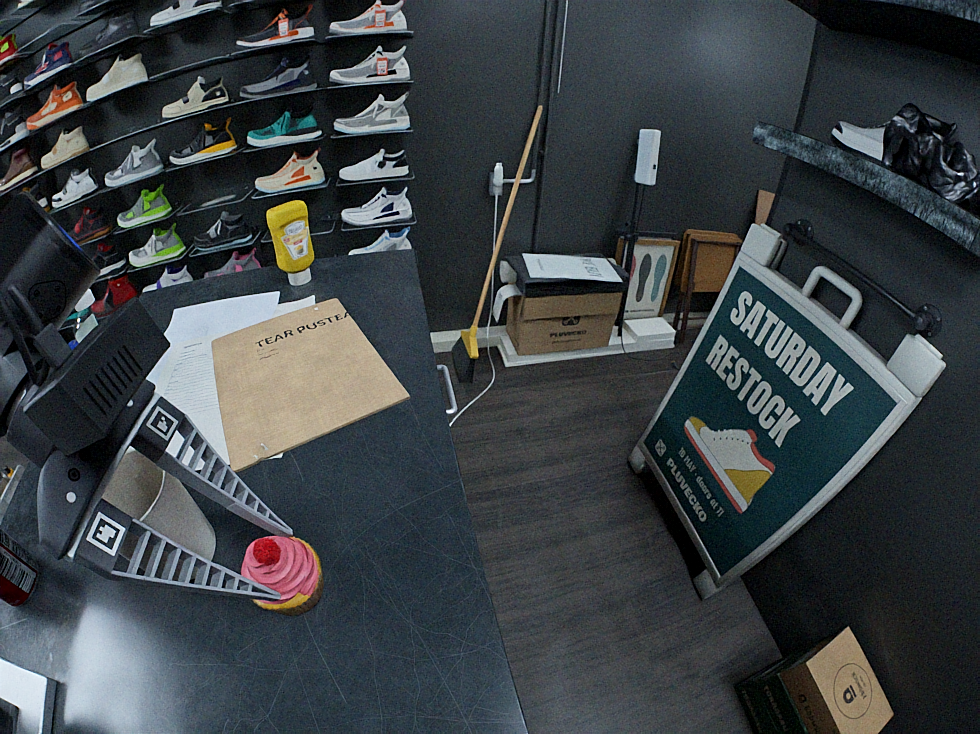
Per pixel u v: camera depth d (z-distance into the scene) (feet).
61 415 0.325
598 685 3.309
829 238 2.657
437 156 5.261
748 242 3.379
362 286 2.132
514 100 4.920
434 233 6.086
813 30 4.291
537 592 4.118
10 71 1.706
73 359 0.329
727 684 3.177
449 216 5.955
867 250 2.304
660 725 2.927
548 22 4.125
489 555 4.446
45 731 0.338
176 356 1.588
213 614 0.801
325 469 1.212
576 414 6.293
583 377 6.996
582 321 6.783
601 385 6.860
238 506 0.771
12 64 1.646
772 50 4.650
